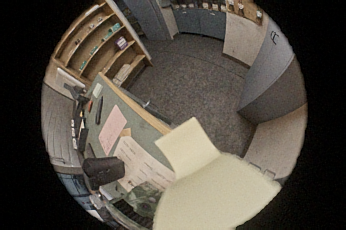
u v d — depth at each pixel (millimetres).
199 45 1522
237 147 845
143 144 205
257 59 573
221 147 916
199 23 1213
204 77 1257
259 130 660
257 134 669
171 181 158
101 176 102
